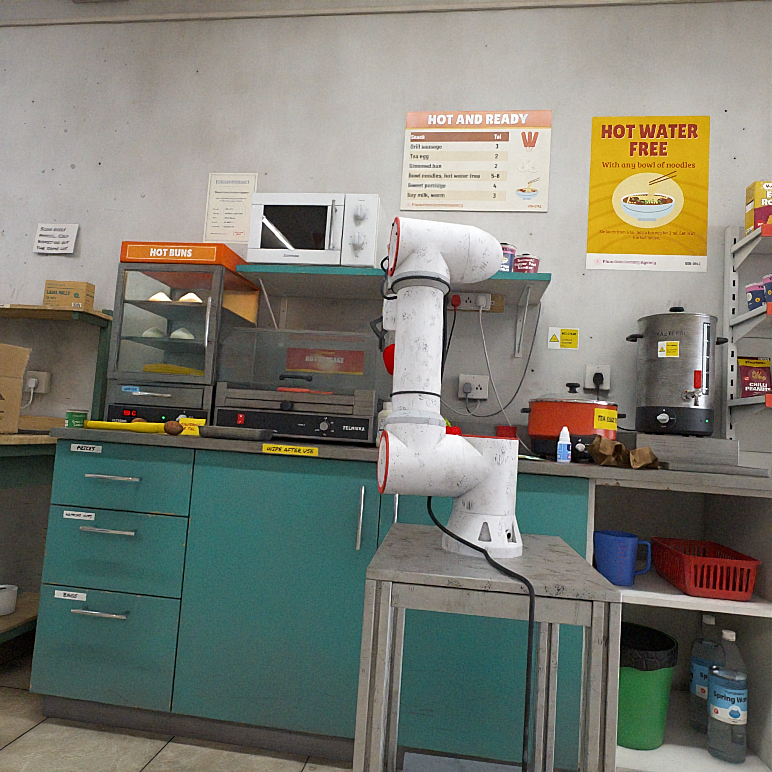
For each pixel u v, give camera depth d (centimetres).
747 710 162.3
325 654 155.9
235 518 162.5
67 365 238.6
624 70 218.1
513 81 223.5
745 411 187.1
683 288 208.4
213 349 187.3
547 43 223.0
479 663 150.3
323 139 232.0
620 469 147.9
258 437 165.6
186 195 238.0
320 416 180.2
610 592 83.1
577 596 83.6
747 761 152.3
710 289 207.1
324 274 191.2
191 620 161.7
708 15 215.6
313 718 154.8
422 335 107.0
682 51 215.8
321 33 236.1
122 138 244.3
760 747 154.5
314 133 232.8
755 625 160.6
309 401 181.3
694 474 145.4
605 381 206.0
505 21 226.0
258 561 160.5
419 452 101.7
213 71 241.2
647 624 197.6
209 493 164.1
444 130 224.9
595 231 214.2
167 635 162.2
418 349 106.5
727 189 209.3
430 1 230.9
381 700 85.1
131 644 163.4
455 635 151.8
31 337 242.0
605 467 148.6
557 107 220.3
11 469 192.9
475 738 148.9
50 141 248.9
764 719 153.3
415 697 151.8
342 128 231.3
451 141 224.1
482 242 111.6
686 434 194.0
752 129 209.9
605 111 217.7
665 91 215.3
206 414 187.2
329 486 159.7
